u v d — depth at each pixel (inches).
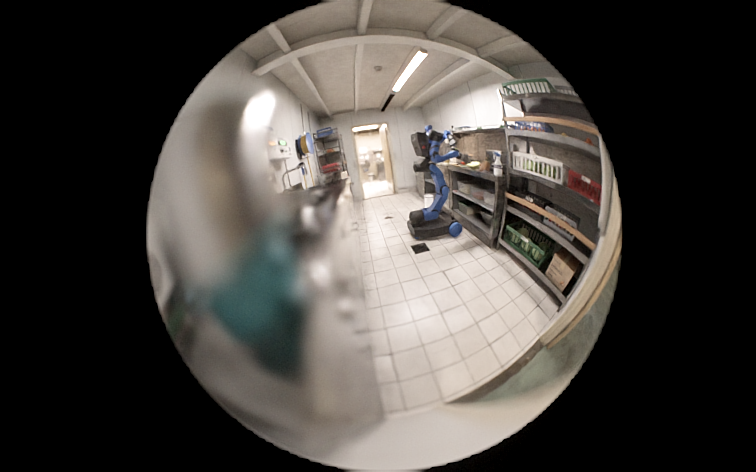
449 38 15.81
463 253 64.24
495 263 53.78
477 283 47.77
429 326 38.12
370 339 30.25
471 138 78.46
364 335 25.29
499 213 53.87
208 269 3.13
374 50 29.33
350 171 146.08
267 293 7.13
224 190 3.71
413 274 58.80
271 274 7.80
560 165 19.21
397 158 147.75
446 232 77.15
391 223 101.96
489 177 50.33
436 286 51.32
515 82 17.65
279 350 5.46
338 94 71.99
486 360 23.24
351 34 14.84
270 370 4.09
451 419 5.40
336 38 15.01
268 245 7.28
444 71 44.35
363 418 6.95
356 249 50.14
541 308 27.38
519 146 44.77
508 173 43.99
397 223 100.68
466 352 27.67
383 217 112.63
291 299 8.98
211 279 3.24
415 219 77.25
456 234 76.57
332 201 31.93
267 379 3.48
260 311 6.41
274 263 8.33
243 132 3.91
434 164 66.75
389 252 74.19
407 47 27.25
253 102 3.70
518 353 19.97
